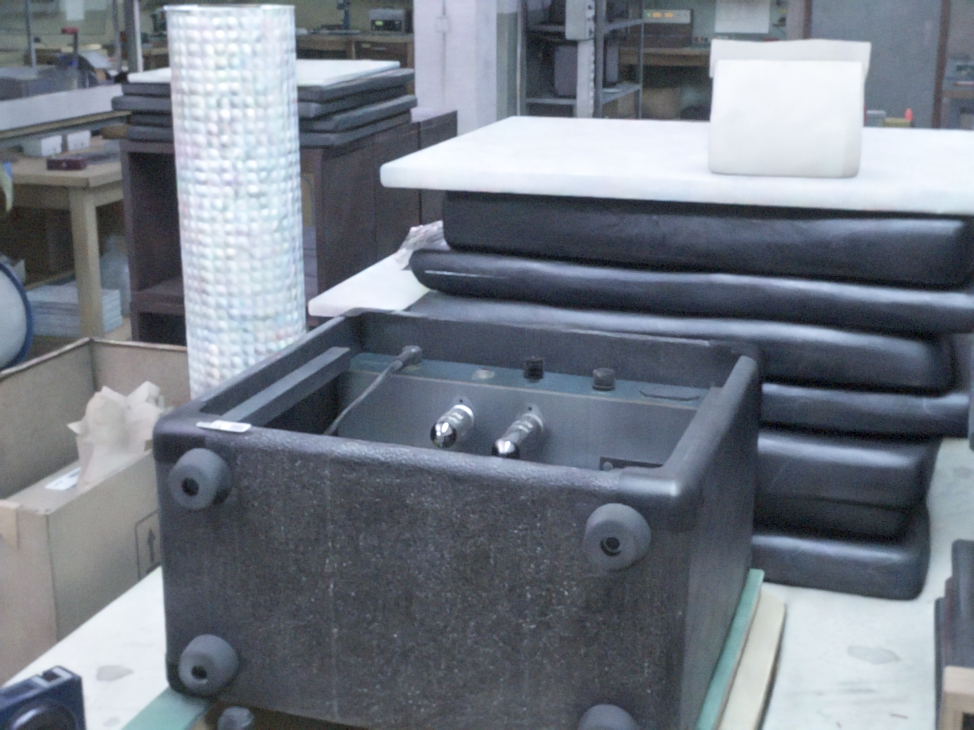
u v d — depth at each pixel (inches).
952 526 54.70
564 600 32.25
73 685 38.59
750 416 39.75
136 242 69.41
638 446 41.39
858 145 46.64
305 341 41.65
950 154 52.57
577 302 49.82
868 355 46.97
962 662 36.76
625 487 31.11
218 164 46.32
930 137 57.42
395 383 43.31
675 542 31.06
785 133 46.74
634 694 32.34
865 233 45.71
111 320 202.53
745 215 47.25
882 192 45.06
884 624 46.73
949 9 358.65
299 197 48.63
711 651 36.70
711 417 35.34
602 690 32.57
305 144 65.32
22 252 227.49
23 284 220.13
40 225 225.09
